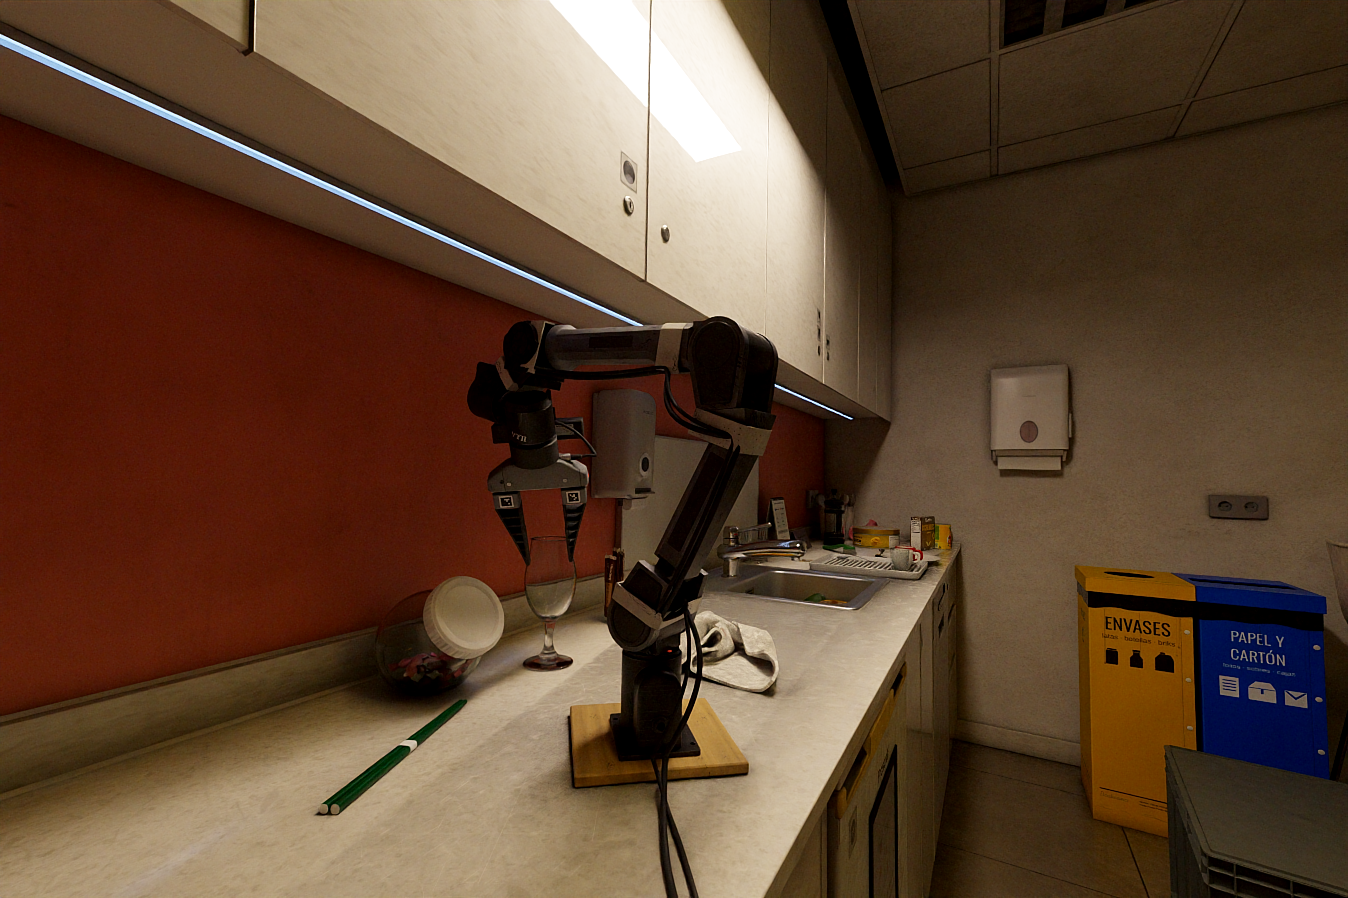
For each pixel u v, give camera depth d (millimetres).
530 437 730
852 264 2058
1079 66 1977
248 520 688
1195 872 1373
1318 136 2198
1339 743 1901
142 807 497
